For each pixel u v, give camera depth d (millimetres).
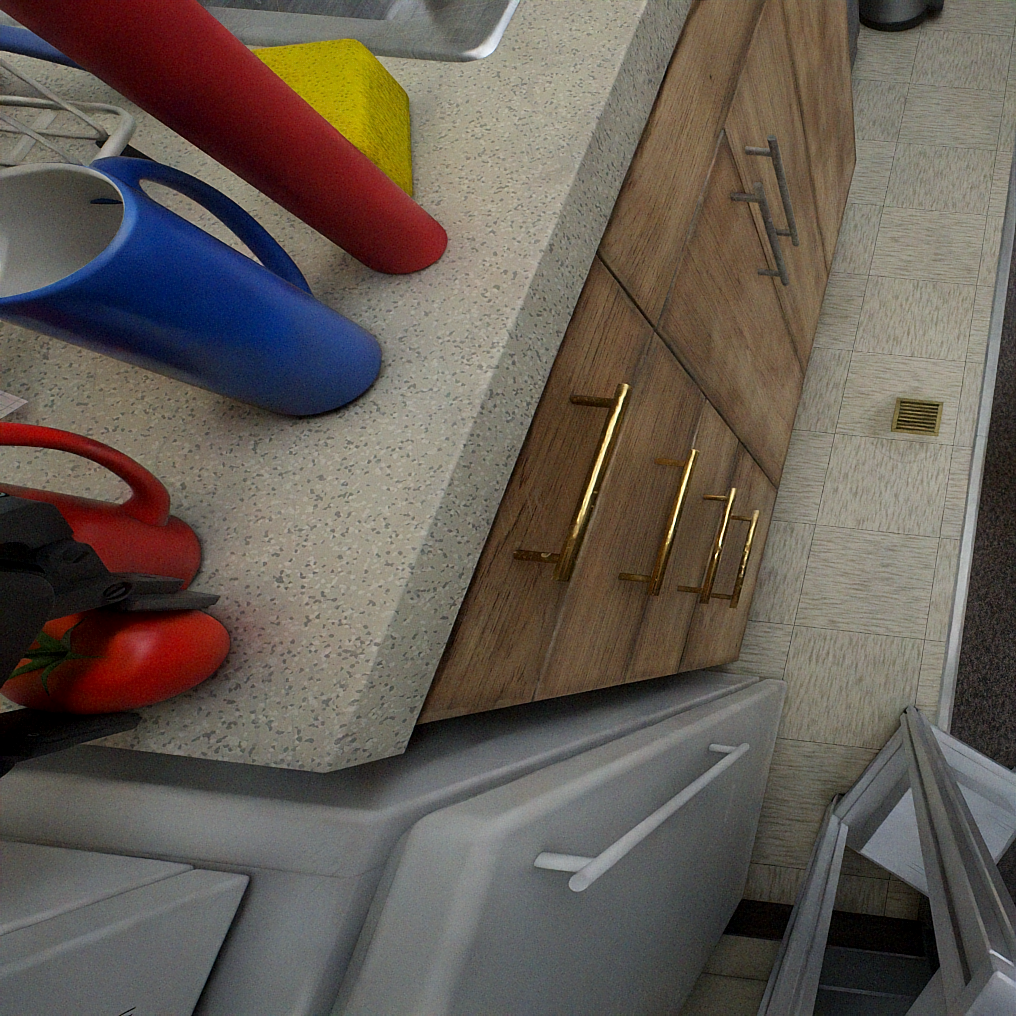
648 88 359
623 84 333
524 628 377
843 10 933
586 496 363
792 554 1162
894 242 1385
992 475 1212
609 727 495
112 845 256
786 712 1075
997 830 794
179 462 256
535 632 389
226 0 455
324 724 224
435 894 255
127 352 198
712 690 804
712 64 509
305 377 239
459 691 328
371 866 262
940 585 1145
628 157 350
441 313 279
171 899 216
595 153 318
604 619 481
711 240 569
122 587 184
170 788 266
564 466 391
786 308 889
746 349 731
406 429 261
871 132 1485
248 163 216
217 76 191
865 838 813
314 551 244
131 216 178
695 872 622
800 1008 450
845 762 1050
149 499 224
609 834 385
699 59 484
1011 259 1371
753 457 848
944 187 1433
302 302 232
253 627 235
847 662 1101
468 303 280
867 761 1051
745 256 671
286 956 244
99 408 263
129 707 201
